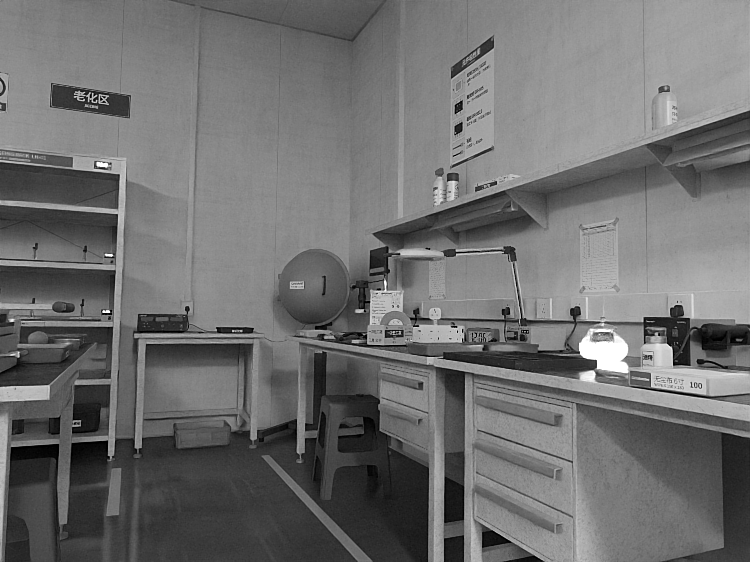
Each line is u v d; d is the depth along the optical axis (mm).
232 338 3661
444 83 3301
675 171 1756
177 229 4114
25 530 2244
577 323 2248
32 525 1385
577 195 2275
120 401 3905
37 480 1419
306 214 4516
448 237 3052
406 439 2067
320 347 3031
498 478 1551
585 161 1902
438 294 3269
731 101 1699
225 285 4232
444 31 3325
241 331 3684
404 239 3708
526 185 2289
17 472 1487
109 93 3971
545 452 1399
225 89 4305
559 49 2406
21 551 1627
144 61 4080
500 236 2741
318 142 4587
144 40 4087
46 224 3779
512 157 2678
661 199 1912
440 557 1855
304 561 2000
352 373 4472
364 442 3067
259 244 4351
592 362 1524
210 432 3692
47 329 3750
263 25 4451
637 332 1981
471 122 3016
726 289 1691
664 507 1391
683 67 1854
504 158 2736
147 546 2108
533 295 2500
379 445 2765
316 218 4548
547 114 2461
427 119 3478
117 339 3356
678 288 1840
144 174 4042
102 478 2959
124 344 3934
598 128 2185
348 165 4684
